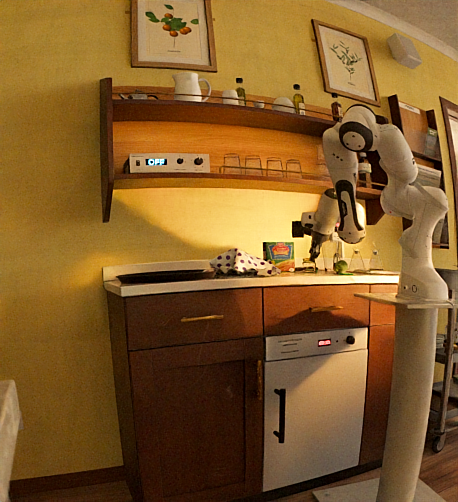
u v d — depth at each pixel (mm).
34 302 1660
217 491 1553
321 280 1463
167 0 1436
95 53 1446
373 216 1953
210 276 1455
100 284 1726
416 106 1973
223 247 1844
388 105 1916
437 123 2047
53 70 1417
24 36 1319
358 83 1822
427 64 1929
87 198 1622
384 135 1021
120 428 1827
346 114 1057
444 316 2369
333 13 1675
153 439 1427
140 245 1736
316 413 1605
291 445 1604
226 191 1785
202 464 1515
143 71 1533
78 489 1874
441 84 1995
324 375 1576
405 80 1909
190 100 1462
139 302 1307
